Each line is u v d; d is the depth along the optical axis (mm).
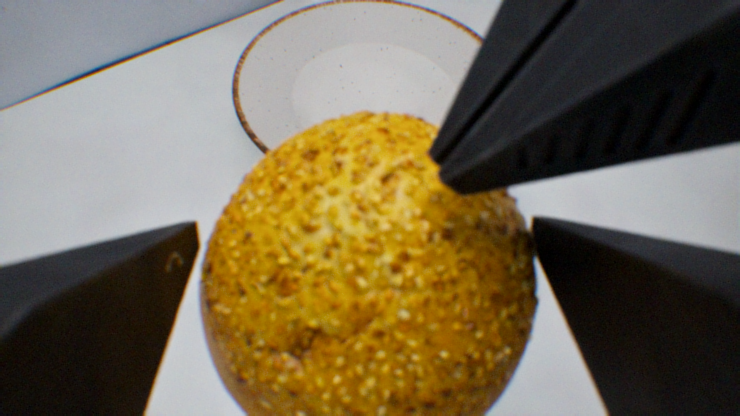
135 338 70
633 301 68
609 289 74
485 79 71
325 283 84
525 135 63
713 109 57
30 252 408
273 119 452
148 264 75
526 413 363
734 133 61
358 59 544
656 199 492
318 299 84
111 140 485
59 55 506
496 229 89
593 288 79
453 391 85
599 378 77
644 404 65
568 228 88
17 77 488
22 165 459
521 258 91
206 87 538
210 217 441
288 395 87
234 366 92
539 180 74
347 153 90
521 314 90
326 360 84
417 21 550
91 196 445
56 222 427
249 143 496
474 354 84
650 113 60
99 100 515
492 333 86
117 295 65
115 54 547
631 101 56
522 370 381
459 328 82
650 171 514
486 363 87
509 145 65
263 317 87
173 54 566
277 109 464
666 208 486
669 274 60
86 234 422
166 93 528
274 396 88
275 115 457
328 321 84
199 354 370
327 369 84
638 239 78
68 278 57
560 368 384
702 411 55
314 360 85
